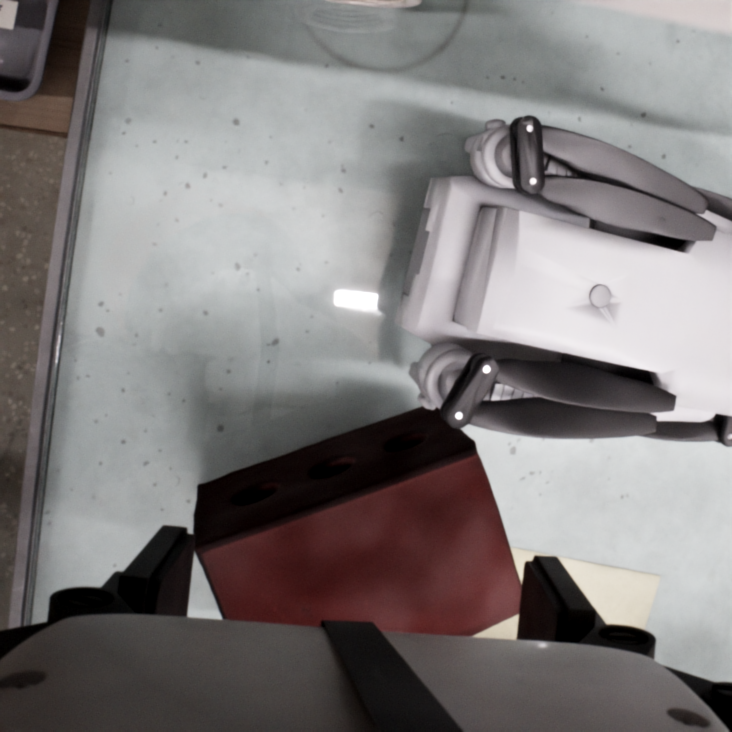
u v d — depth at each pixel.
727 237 0.268
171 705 0.096
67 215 0.260
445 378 0.241
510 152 0.246
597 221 0.273
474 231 0.257
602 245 0.252
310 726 0.093
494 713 0.103
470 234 0.257
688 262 0.259
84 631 0.119
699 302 0.259
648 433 0.252
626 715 0.108
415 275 0.257
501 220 0.247
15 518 0.956
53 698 0.096
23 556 0.253
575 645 0.137
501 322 0.243
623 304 0.252
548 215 0.265
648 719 0.108
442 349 0.247
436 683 0.110
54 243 0.259
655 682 0.123
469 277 0.251
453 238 0.256
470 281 0.249
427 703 0.093
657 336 0.255
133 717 0.092
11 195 0.967
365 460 0.246
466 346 0.258
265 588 0.218
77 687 0.099
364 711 0.099
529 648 0.133
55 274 0.259
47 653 0.110
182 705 0.096
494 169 0.245
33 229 0.973
